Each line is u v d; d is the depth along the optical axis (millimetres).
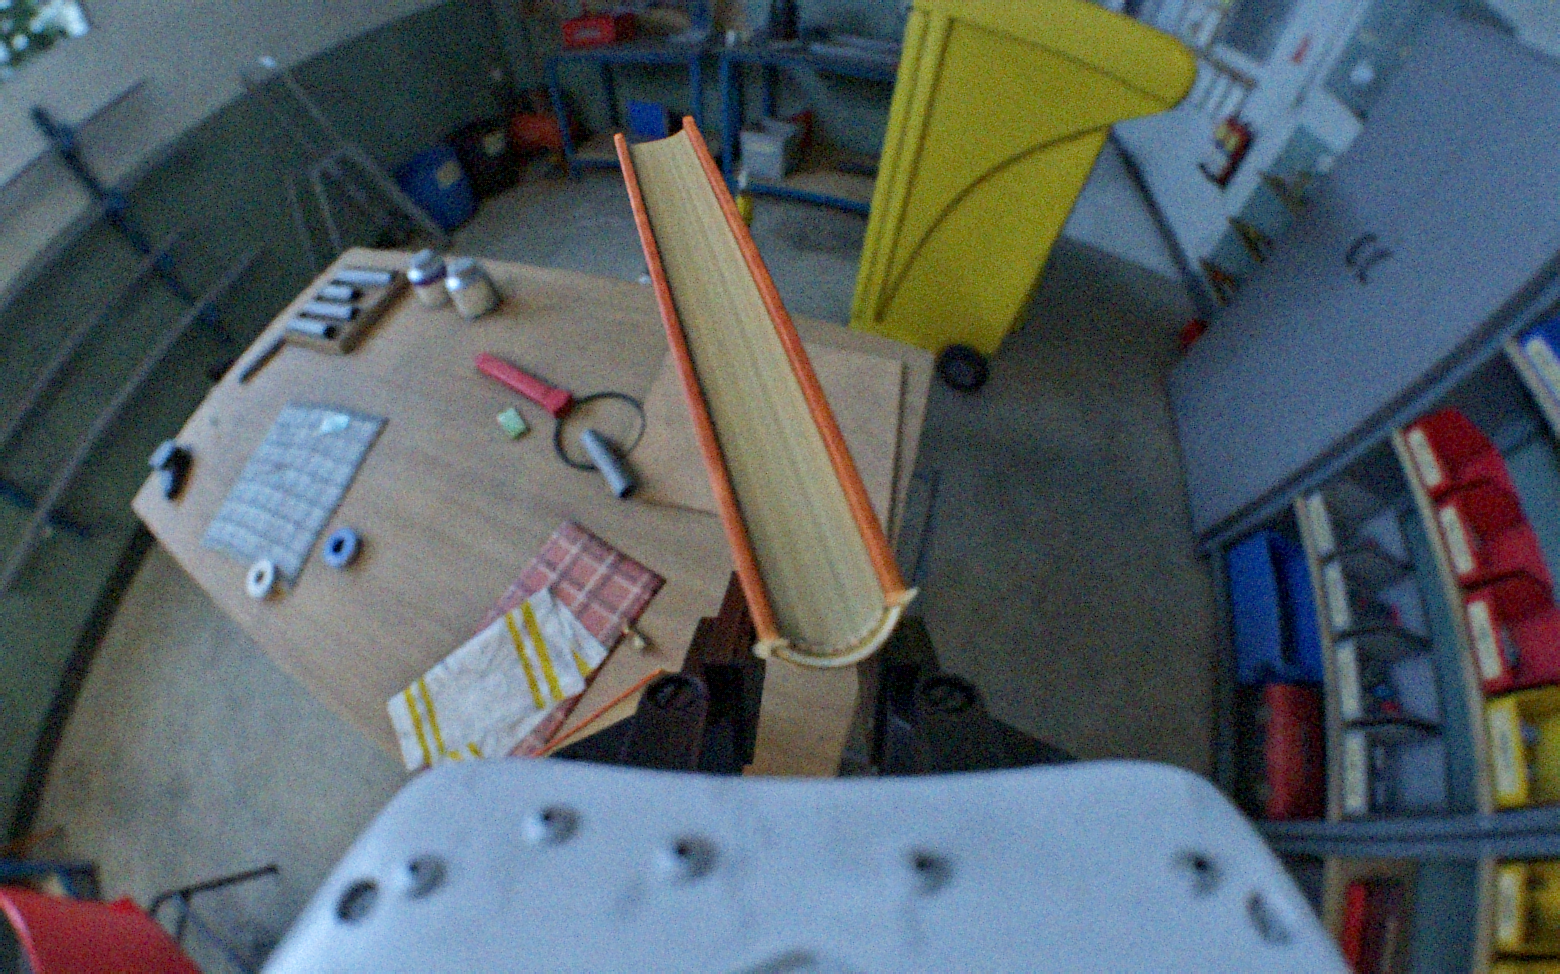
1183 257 2408
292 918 762
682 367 83
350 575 492
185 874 721
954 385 1730
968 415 1697
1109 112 790
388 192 1719
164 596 1169
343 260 845
